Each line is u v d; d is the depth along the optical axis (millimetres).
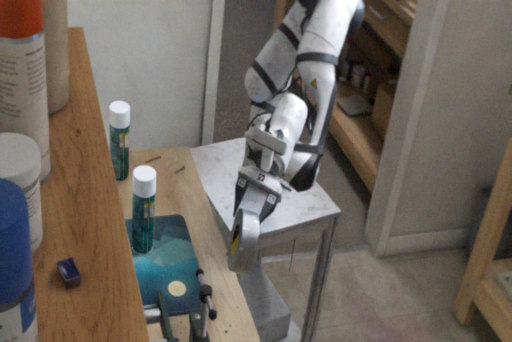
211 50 2435
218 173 2318
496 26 2727
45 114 775
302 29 1810
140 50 2377
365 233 3282
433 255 3250
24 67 724
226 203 2195
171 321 1555
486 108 2931
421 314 2940
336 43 1714
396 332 2846
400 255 3227
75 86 989
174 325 1547
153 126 2543
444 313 2958
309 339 2490
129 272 706
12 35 703
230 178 2302
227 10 5276
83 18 2266
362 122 3704
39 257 711
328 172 3704
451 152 3006
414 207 3116
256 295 2540
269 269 3070
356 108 3775
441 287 3083
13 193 446
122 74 2404
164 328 1321
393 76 3985
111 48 2345
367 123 3701
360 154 3458
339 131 3675
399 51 3035
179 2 2326
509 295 2712
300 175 1712
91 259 716
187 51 2426
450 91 2832
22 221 434
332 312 2901
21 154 671
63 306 662
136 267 1674
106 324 649
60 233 743
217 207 2174
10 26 699
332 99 1723
